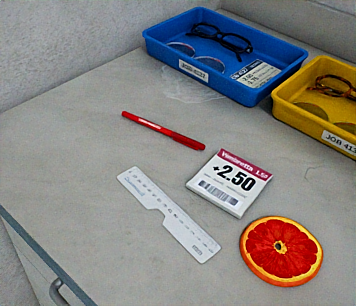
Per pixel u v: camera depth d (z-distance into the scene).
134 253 0.421
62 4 0.622
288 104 0.559
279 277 0.403
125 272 0.404
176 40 0.753
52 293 0.494
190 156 0.532
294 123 0.576
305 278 0.403
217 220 0.458
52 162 0.510
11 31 0.580
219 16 0.757
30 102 0.598
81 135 0.551
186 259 0.419
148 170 0.509
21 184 0.481
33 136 0.544
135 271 0.406
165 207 0.465
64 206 0.461
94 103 0.605
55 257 0.412
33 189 0.477
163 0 0.799
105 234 0.436
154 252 0.423
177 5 0.841
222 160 0.519
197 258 0.418
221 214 0.464
